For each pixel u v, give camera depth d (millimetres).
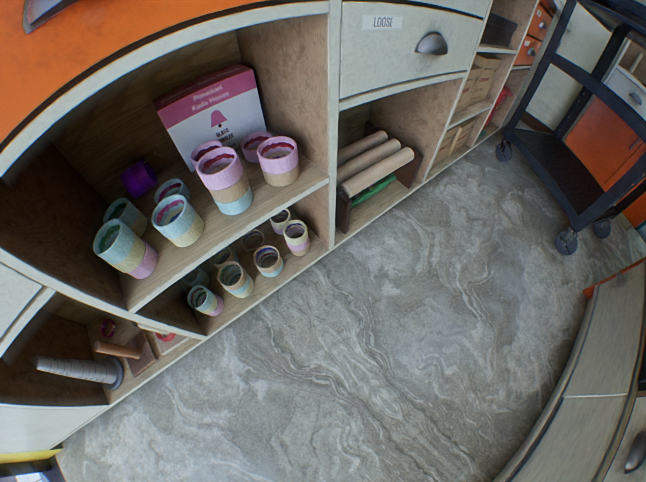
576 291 694
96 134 287
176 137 357
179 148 377
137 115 329
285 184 406
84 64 81
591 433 237
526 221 873
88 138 278
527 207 917
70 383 327
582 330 589
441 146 754
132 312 297
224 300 604
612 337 379
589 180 796
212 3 112
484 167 1040
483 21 305
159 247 346
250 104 413
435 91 539
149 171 418
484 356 607
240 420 524
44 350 297
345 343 646
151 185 398
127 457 400
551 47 493
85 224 273
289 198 394
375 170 616
